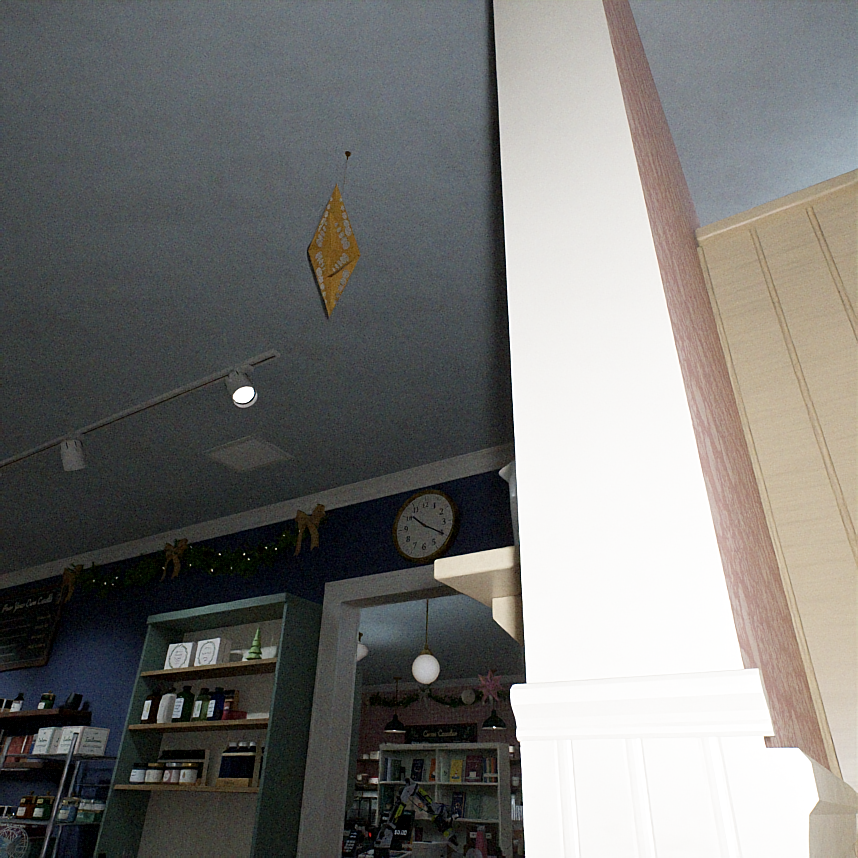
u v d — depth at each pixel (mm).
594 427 435
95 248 1947
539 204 565
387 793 6135
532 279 528
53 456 3170
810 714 676
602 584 384
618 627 368
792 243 1061
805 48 1385
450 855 4184
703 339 695
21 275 2058
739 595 390
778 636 568
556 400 462
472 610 5521
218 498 3569
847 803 493
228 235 1889
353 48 1409
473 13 1340
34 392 2663
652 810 315
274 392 2617
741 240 1116
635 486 401
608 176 535
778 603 677
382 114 1543
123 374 2532
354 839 4325
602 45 618
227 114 1553
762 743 303
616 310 469
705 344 703
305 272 2014
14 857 3252
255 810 2822
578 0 674
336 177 1703
